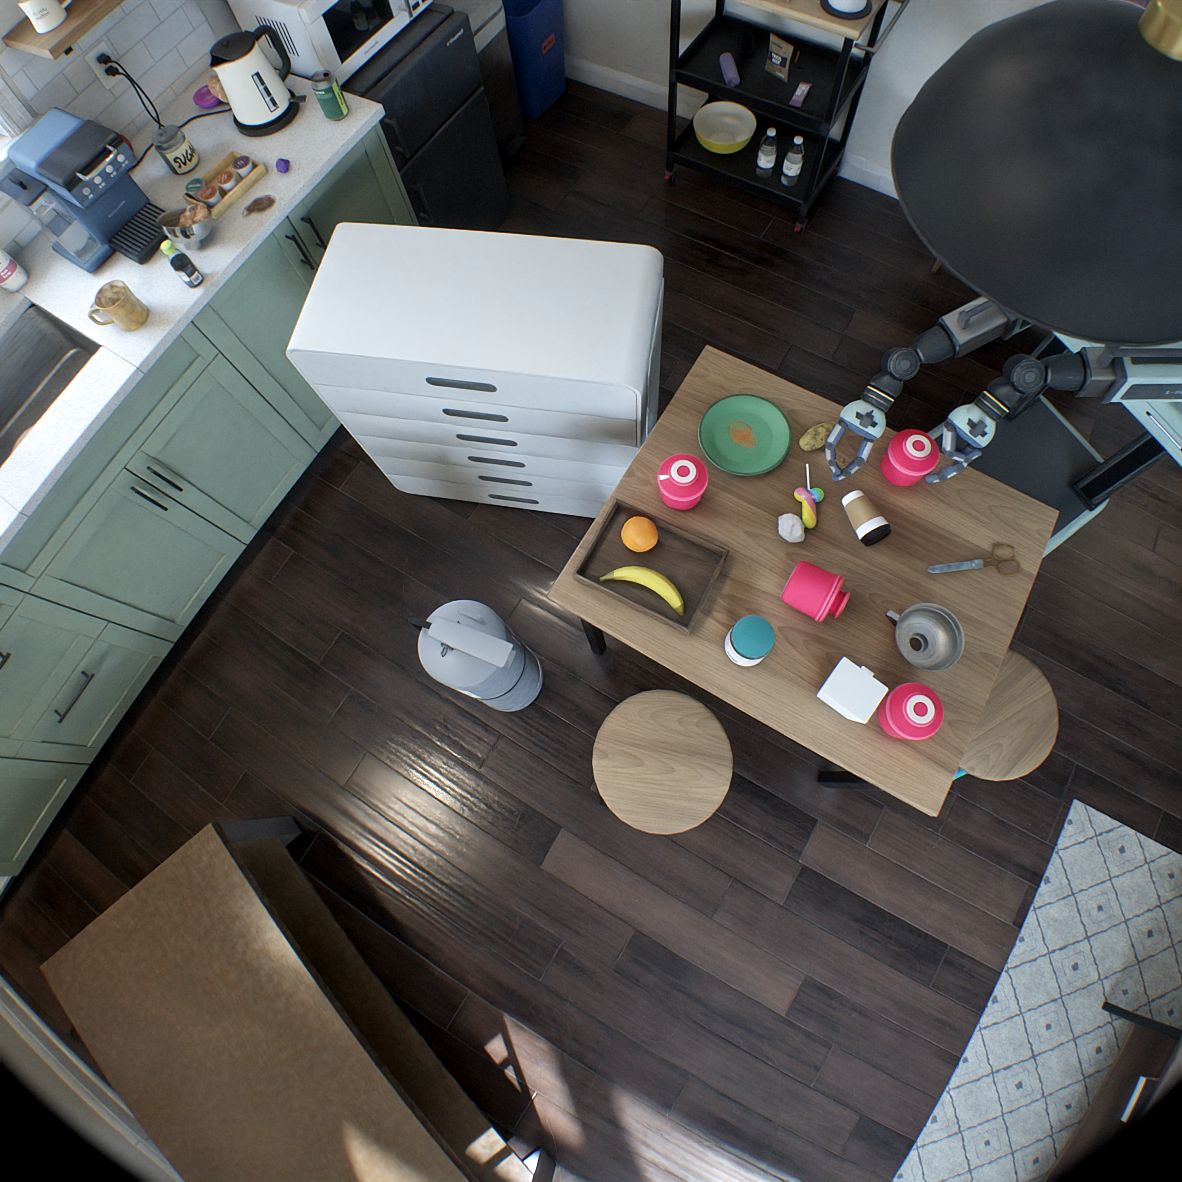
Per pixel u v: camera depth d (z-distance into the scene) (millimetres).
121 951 1499
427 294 1582
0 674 1569
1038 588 2135
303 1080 1391
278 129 1766
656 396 2096
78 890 1953
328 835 1992
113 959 1492
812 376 2448
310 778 2053
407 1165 1320
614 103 2992
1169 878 1797
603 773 1588
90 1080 1716
